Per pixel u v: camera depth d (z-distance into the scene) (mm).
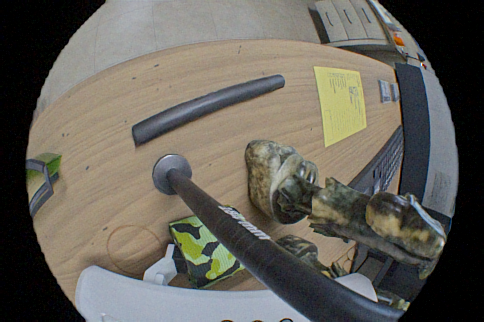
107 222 127
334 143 257
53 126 84
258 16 960
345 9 823
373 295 81
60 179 97
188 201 96
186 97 145
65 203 102
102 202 123
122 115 121
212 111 148
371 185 338
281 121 199
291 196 160
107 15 476
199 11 774
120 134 124
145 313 71
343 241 346
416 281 221
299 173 168
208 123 160
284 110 198
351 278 100
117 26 564
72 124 97
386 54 1126
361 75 283
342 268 180
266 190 165
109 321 54
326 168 257
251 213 202
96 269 86
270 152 165
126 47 648
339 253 358
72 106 93
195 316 78
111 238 130
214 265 123
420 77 325
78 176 108
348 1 731
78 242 111
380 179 365
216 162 171
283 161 163
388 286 288
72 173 104
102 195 123
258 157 166
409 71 365
